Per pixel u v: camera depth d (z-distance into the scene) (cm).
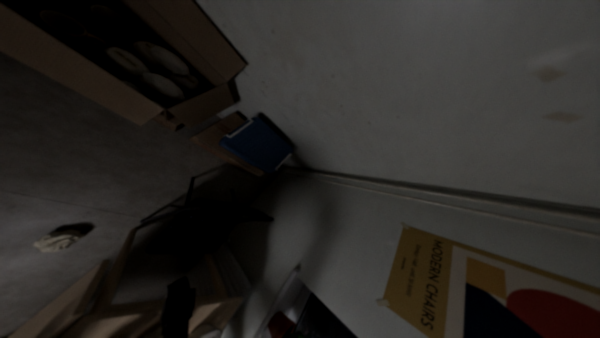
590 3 20.0
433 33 28.7
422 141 53.8
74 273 79.0
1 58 60.9
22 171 66.4
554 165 41.3
